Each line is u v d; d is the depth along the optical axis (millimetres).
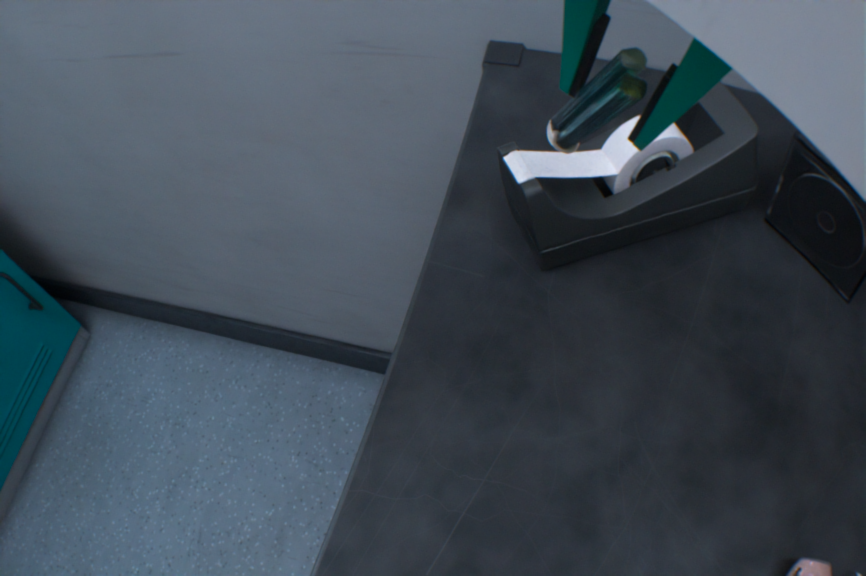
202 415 1346
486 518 308
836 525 238
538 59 428
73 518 1330
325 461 1223
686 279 325
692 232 335
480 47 524
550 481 305
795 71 61
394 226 833
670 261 333
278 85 673
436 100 606
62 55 745
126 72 739
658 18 409
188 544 1230
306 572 1139
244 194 899
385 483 332
